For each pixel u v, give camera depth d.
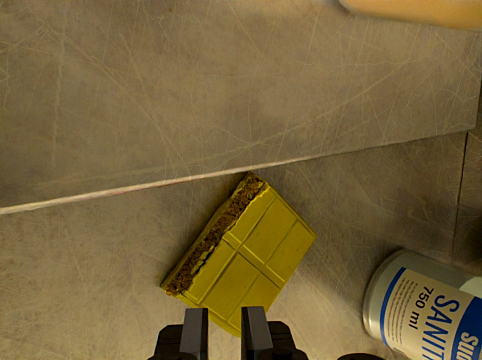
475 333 0.393
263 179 0.358
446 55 0.349
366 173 0.425
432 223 0.502
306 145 0.287
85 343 0.302
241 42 0.246
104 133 0.214
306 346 0.425
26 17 0.187
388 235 0.462
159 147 0.231
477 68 0.375
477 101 0.384
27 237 0.268
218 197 0.338
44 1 0.190
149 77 0.221
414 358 0.439
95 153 0.214
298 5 0.262
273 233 0.352
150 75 0.221
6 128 0.191
